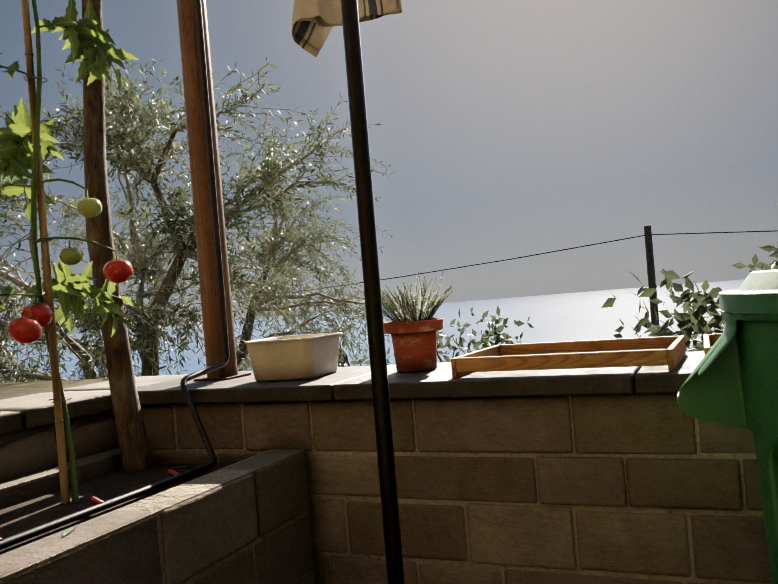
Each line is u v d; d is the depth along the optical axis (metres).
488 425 1.649
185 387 1.927
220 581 1.477
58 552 1.138
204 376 2.322
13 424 1.758
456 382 1.653
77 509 1.564
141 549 1.289
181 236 5.393
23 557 1.121
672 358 1.507
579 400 1.569
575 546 1.586
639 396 1.521
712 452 1.472
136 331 5.527
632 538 1.536
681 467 1.490
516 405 1.622
